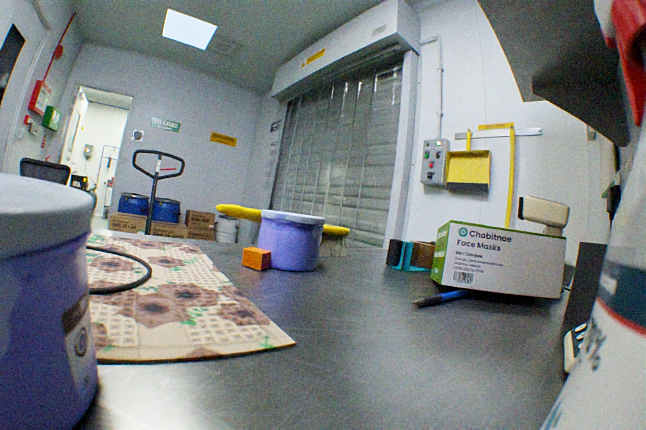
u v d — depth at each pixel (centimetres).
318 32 213.9
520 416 7.0
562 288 29.7
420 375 12.0
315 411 8.7
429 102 146.5
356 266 42.7
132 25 198.6
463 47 127.5
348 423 8.1
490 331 18.1
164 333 11.8
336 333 16.9
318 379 11.2
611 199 24.4
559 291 23.5
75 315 5.2
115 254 22.1
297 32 217.8
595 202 55.3
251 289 23.3
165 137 299.8
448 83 136.0
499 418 7.3
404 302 25.7
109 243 25.1
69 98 211.6
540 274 25.2
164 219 267.7
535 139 93.5
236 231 336.6
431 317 21.6
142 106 275.6
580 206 73.6
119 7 164.3
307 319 18.7
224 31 222.5
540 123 91.3
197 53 267.7
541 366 11.1
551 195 85.7
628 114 21.5
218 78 333.9
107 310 11.8
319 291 26.3
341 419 8.3
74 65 207.1
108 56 234.7
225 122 350.1
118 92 252.6
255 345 13.1
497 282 27.2
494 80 111.7
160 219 265.3
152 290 16.8
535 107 93.2
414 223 145.7
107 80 240.6
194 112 320.5
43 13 97.0
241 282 24.7
